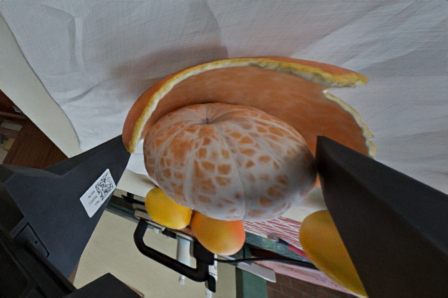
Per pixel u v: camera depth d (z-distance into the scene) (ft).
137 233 1.561
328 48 0.189
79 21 0.272
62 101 0.508
